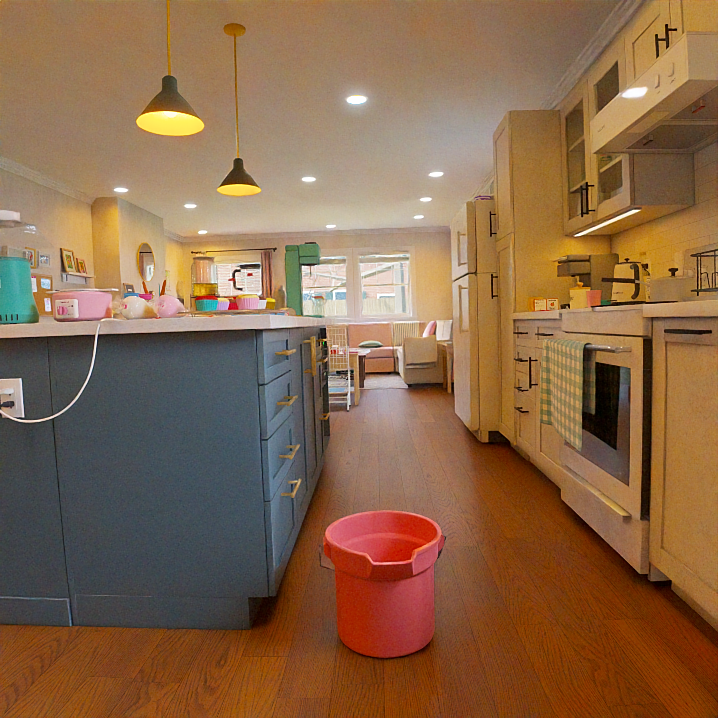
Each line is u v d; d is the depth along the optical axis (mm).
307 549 2075
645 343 1608
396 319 9865
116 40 2996
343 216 8514
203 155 5202
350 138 4884
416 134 4825
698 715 1088
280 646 1434
